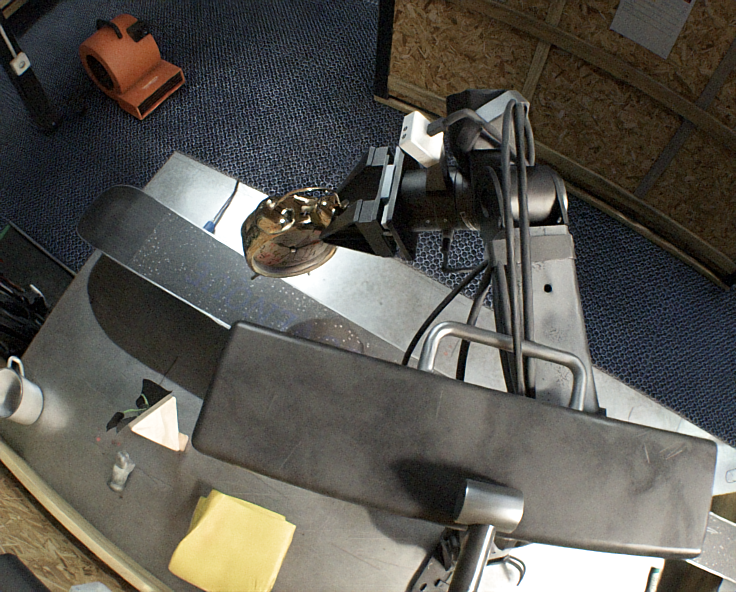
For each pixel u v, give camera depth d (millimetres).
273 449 273
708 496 257
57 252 1926
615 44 1347
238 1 2602
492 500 239
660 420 786
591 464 269
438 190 470
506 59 1667
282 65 2351
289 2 2585
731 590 538
